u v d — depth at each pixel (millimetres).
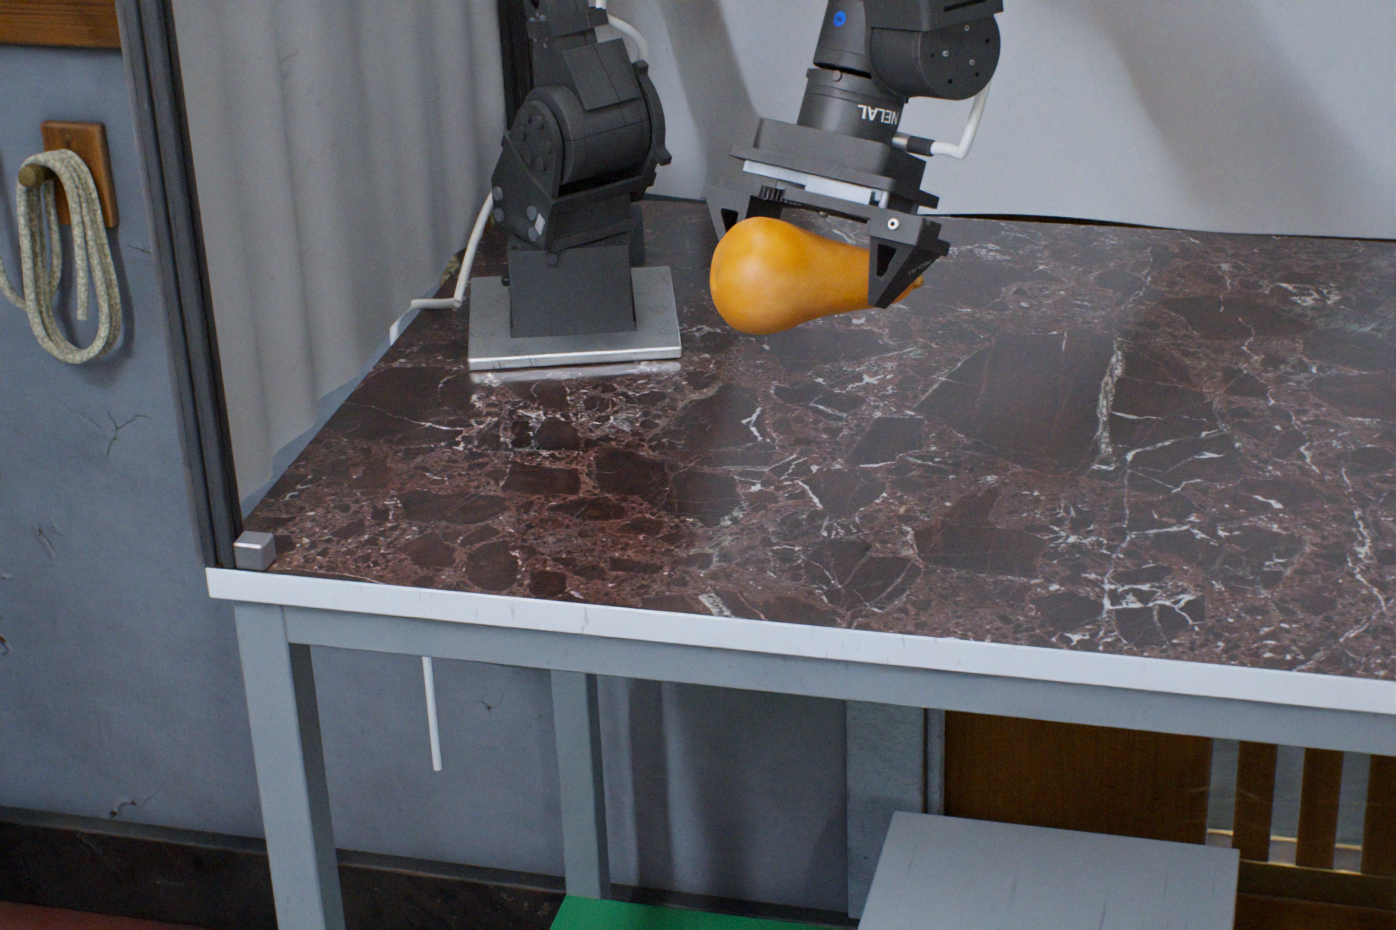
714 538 1544
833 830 2463
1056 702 1442
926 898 1982
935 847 2041
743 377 1748
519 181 1762
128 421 2453
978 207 2000
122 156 2318
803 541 1536
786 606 1468
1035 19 1924
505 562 1527
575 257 1773
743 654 1480
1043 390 1711
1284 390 1698
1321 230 1934
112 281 2342
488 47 1991
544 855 2569
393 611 1515
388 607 1515
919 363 1757
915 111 1968
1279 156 1914
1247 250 1915
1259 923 2436
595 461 1642
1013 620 1444
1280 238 1934
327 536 1564
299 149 1667
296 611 1546
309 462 1656
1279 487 1575
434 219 1900
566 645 1508
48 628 2597
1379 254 1899
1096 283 1870
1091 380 1723
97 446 2476
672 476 1619
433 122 1889
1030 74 1944
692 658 1490
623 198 1783
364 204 1768
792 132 1421
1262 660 1396
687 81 2009
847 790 2428
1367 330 1778
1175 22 1888
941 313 1832
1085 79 1934
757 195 1474
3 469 2518
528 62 2011
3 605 2598
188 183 1430
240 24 1556
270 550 1531
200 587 2523
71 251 2380
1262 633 1421
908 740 2384
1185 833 2413
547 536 1554
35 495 2523
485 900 2583
